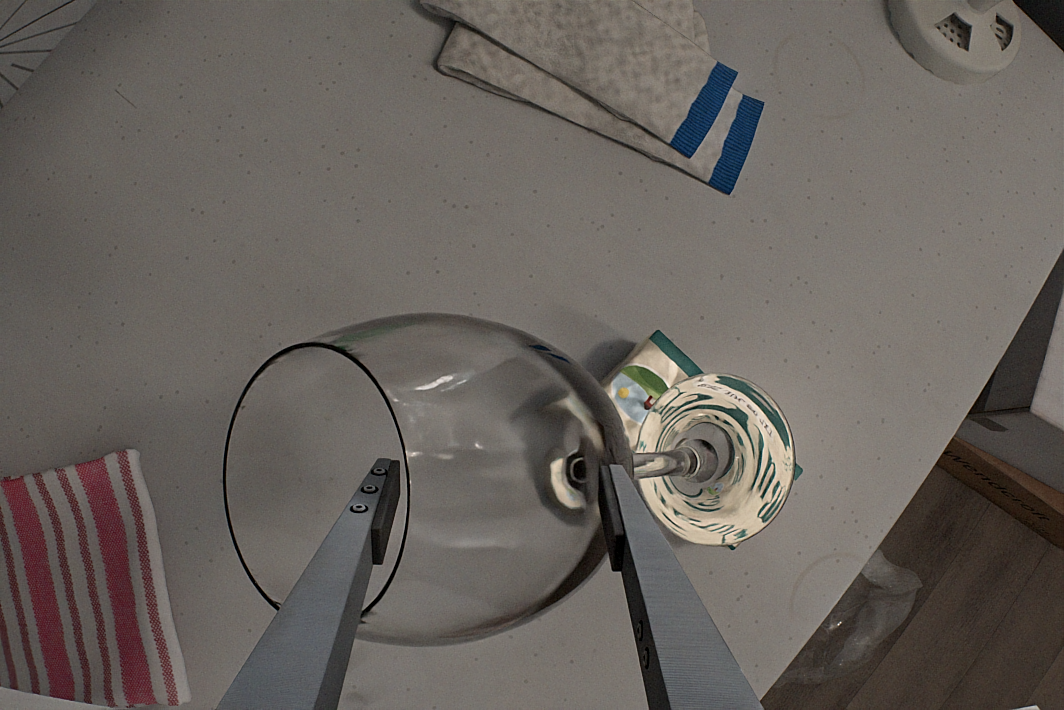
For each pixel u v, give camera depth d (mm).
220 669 519
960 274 573
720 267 562
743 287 562
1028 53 597
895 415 560
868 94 582
